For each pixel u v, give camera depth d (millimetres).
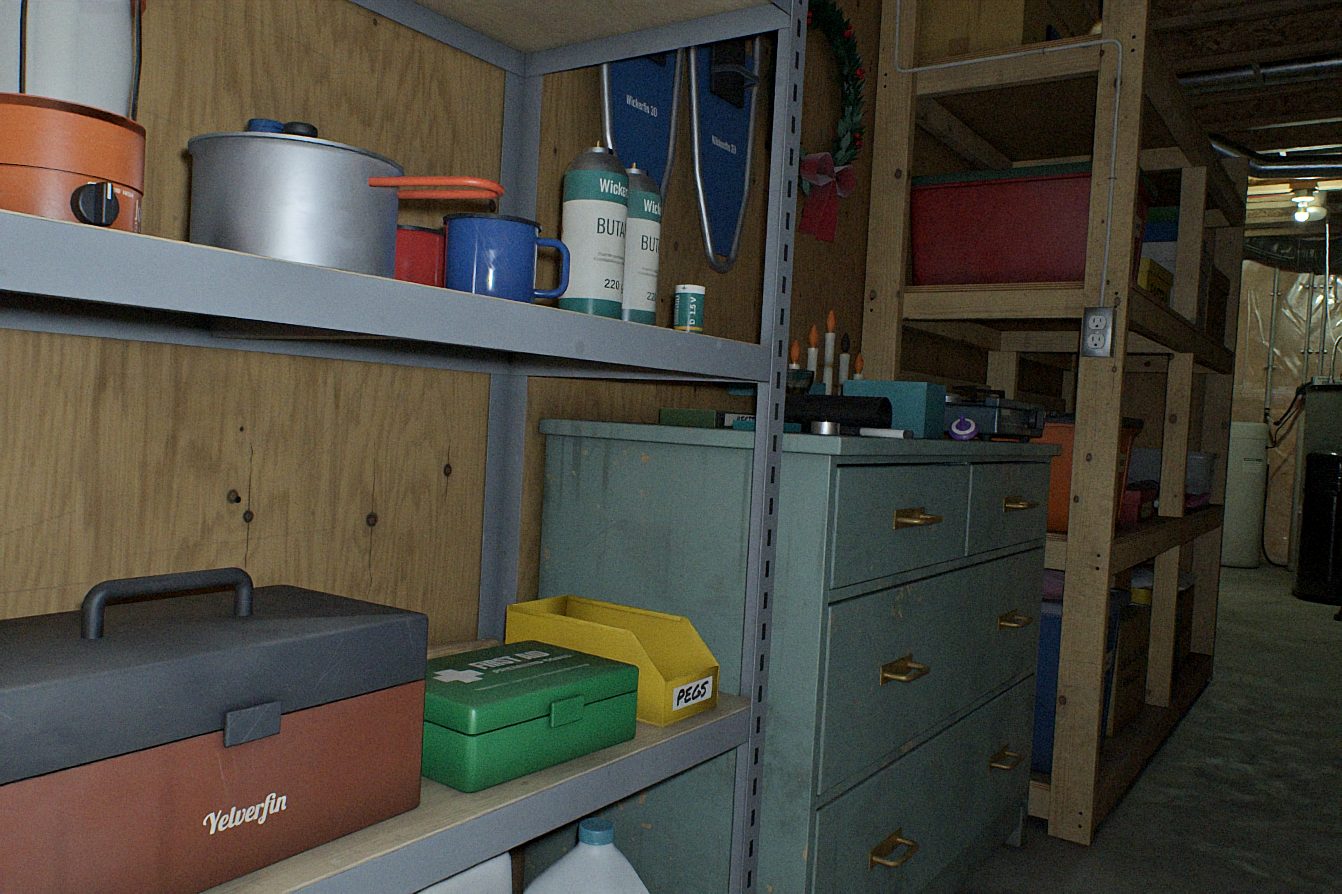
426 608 1410
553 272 1580
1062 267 2343
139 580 745
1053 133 2952
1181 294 3004
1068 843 2221
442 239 1022
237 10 1128
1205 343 3175
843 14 2212
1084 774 2219
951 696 1743
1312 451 6036
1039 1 2473
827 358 2257
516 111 1488
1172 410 3015
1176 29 3844
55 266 561
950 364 3051
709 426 1523
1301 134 5272
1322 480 5943
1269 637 4783
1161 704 3027
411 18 1318
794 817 1333
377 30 1283
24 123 615
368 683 812
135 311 1051
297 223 756
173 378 1095
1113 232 2192
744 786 1278
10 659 653
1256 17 3698
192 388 1113
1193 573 3775
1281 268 7807
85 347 1019
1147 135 2922
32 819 603
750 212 2051
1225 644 4555
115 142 648
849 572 1369
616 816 1497
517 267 924
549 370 1461
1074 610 2232
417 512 1386
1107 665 2481
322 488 1258
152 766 664
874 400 1541
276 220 752
